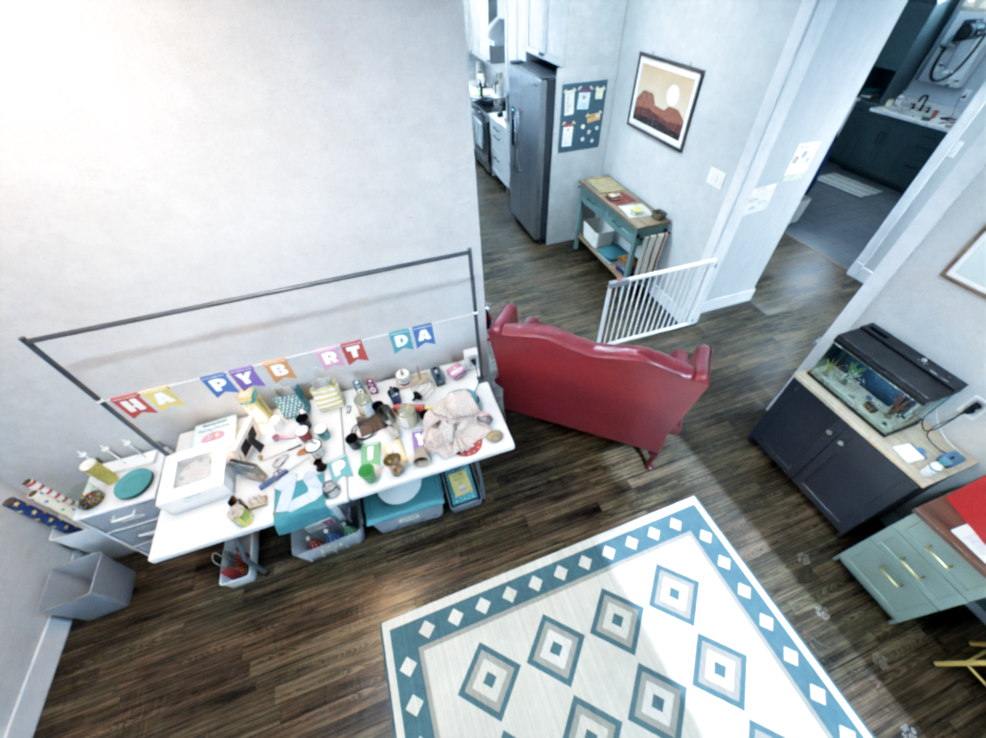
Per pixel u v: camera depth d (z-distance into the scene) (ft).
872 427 7.243
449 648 7.176
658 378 6.906
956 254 6.376
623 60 12.509
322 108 4.948
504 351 7.937
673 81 10.812
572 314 13.553
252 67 4.482
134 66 4.179
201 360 6.782
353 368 8.022
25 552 7.186
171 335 6.308
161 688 6.887
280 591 7.889
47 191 4.633
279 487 6.737
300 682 6.900
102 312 5.736
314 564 8.221
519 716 6.523
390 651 7.165
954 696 6.581
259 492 6.739
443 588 7.860
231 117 4.720
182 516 6.481
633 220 12.301
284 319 6.767
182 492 6.318
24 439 6.707
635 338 12.416
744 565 8.012
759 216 11.222
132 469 7.393
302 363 7.521
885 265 7.269
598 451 9.891
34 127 4.244
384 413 7.708
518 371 8.342
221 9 4.105
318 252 6.170
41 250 4.999
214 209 5.313
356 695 6.763
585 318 13.394
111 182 4.768
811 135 9.842
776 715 6.461
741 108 9.196
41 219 4.790
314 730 6.472
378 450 7.209
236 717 6.603
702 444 9.961
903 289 7.159
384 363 8.205
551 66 13.753
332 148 5.278
